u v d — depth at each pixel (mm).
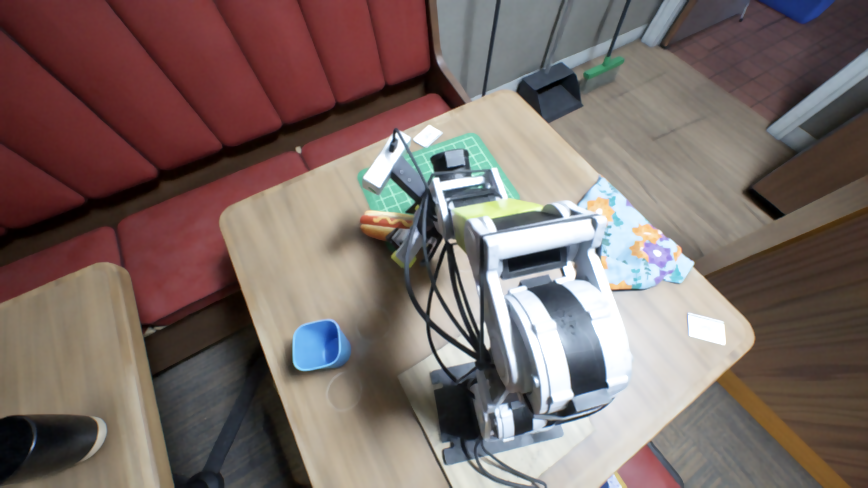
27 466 365
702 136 1784
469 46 1443
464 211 294
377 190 393
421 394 487
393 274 583
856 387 821
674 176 1653
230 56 834
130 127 826
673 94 1932
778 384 1005
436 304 561
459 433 458
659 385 513
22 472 364
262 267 582
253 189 991
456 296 296
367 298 562
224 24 792
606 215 644
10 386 486
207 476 976
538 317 183
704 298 580
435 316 552
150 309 830
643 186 1618
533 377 175
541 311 186
